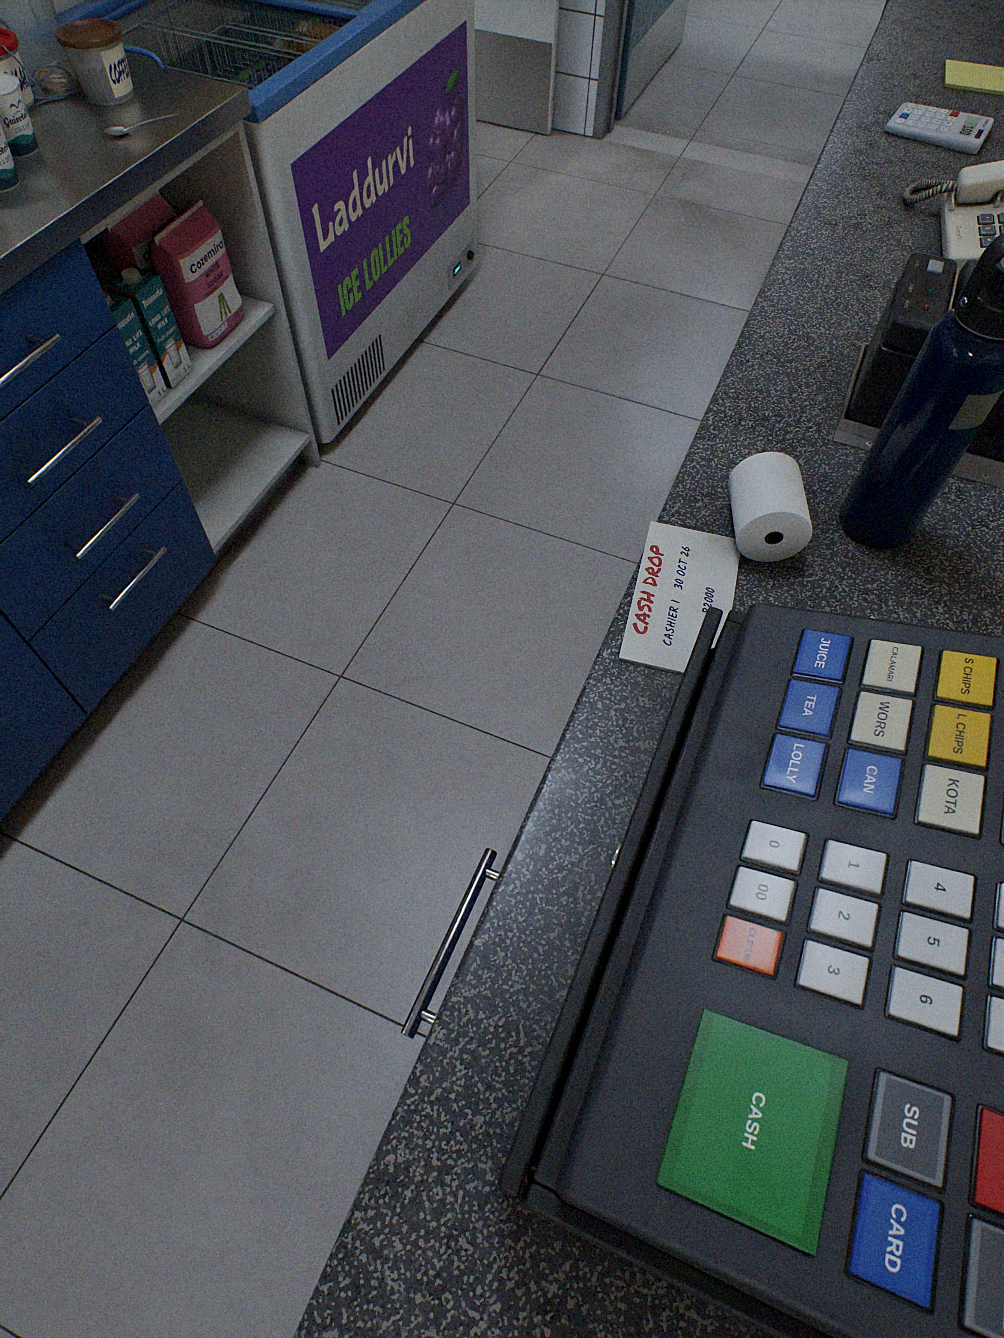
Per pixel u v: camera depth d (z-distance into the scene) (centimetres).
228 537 199.1
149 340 153.0
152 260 155.2
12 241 114.3
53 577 141.8
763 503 72.2
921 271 81.2
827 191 116.7
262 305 178.3
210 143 144.0
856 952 40.8
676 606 73.1
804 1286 33.2
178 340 158.4
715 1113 37.5
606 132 330.6
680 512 80.2
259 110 150.0
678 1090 38.8
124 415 144.3
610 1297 45.7
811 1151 35.8
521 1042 53.0
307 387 201.7
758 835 45.6
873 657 51.3
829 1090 37.1
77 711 159.5
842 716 49.5
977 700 47.8
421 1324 44.9
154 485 157.8
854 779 46.4
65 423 132.9
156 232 158.1
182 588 177.4
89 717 173.9
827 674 51.4
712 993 41.2
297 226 172.1
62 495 137.5
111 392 139.7
